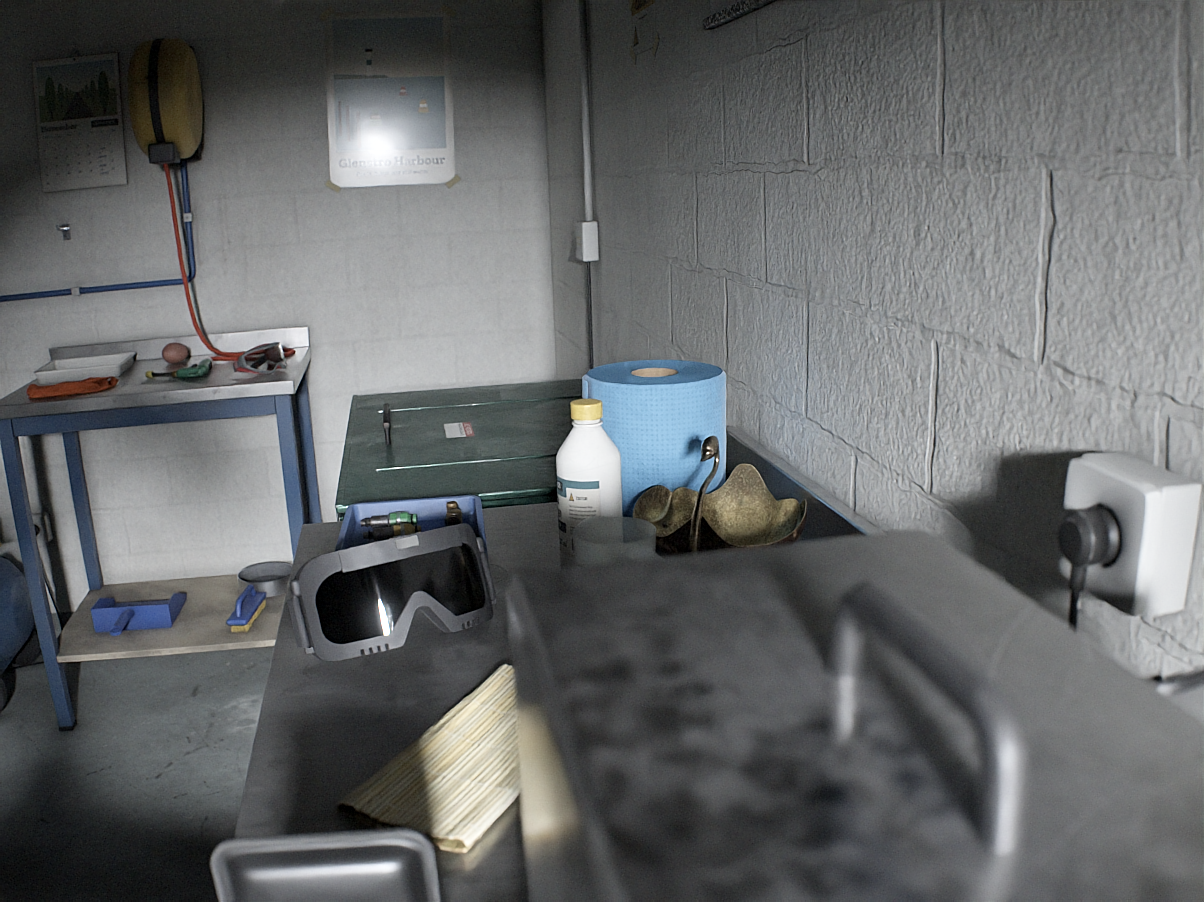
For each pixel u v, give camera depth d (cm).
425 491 151.5
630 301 205.8
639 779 27.8
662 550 110.0
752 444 135.9
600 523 111.5
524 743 41.3
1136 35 57.8
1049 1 66.0
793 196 117.6
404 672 95.0
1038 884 22.1
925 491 92.8
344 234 290.3
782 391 127.2
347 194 287.5
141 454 294.4
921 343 91.1
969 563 42.0
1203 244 54.8
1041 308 72.3
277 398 245.2
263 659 298.8
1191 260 56.0
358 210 289.3
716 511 124.1
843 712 30.7
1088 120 64.0
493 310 304.4
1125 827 23.8
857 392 105.7
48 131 264.9
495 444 177.0
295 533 254.6
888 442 99.5
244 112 275.9
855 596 31.0
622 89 196.2
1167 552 57.3
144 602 284.9
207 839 211.4
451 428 189.3
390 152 286.7
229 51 270.6
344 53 277.0
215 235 283.0
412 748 80.0
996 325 78.6
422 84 283.5
